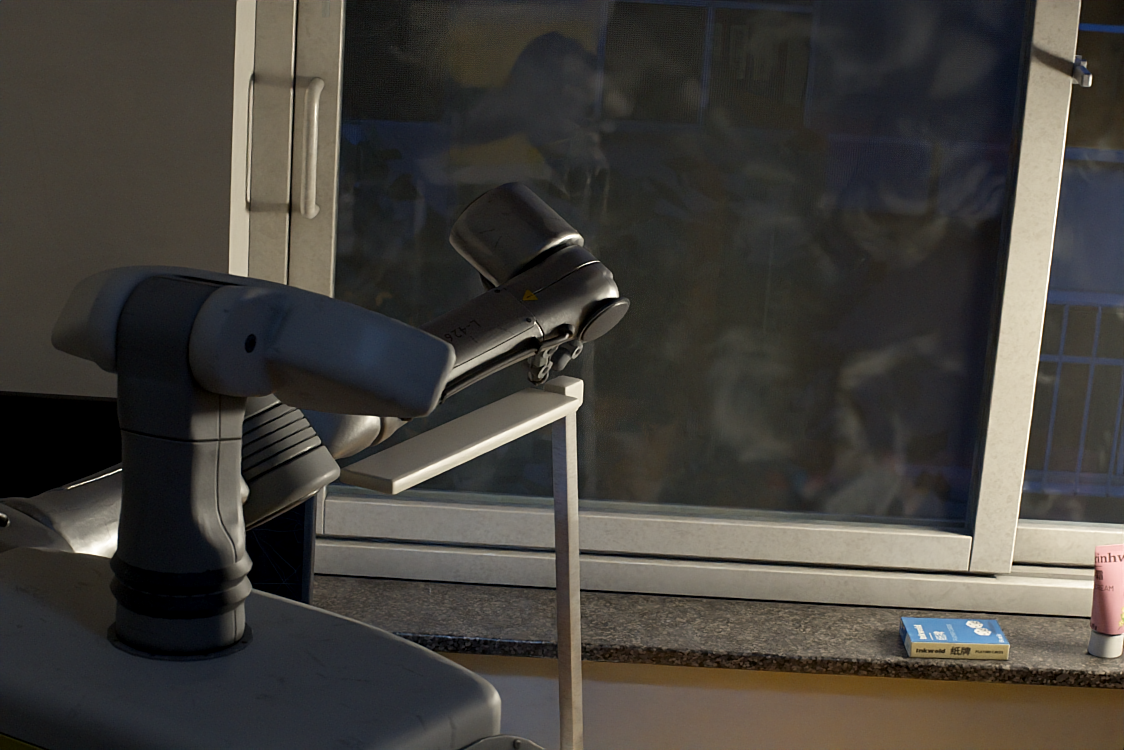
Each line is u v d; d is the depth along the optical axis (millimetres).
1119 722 2425
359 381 1213
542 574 2518
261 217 2414
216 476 1232
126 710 1179
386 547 2518
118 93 2269
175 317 1190
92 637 1259
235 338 1191
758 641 2413
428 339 1228
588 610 2470
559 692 2335
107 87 2267
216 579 1232
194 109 2271
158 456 1207
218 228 2305
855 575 2505
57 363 2353
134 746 1169
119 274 1216
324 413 1812
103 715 1180
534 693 2439
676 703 2437
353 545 2518
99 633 1265
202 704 1189
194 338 1183
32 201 2304
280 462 1743
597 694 2437
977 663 2383
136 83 2265
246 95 2339
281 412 1758
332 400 1241
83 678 1210
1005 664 2384
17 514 1518
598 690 2435
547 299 1950
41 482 2219
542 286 1956
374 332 1220
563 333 1951
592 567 2513
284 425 1756
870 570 2519
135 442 1211
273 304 1215
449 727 1196
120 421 1215
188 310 1190
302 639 1272
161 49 2254
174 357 1191
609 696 2437
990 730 2433
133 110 2273
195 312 1189
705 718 2440
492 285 2070
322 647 1263
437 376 1227
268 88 2374
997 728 2432
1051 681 2381
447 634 2394
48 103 2274
